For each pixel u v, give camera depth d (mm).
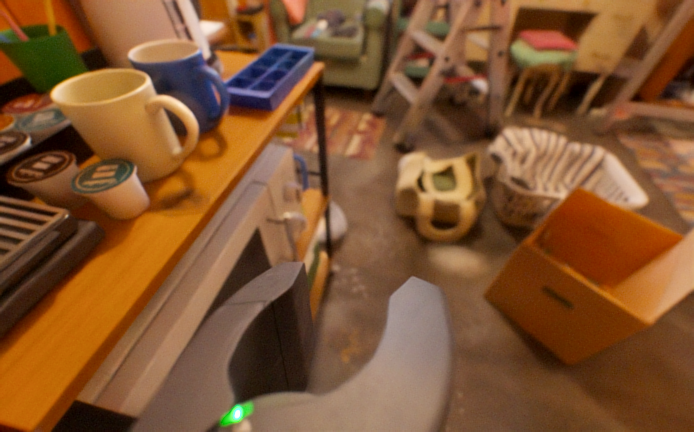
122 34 407
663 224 1387
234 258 420
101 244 264
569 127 1994
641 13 1647
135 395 279
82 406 203
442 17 1994
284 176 551
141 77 299
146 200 294
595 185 1367
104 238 269
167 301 344
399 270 1172
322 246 1166
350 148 1746
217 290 390
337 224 1220
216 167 344
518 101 2248
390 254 1225
